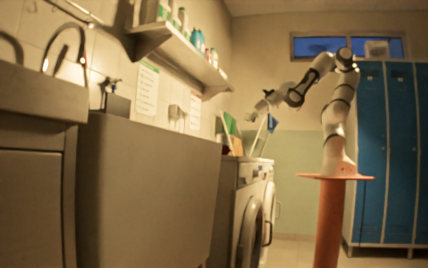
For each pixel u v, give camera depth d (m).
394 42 3.261
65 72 0.884
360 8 2.450
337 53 1.271
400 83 1.921
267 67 2.854
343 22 2.571
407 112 1.891
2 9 0.619
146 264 0.416
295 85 1.373
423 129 1.832
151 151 0.412
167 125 1.656
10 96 0.173
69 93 0.234
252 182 1.214
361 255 2.043
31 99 0.193
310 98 2.673
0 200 0.178
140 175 0.388
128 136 0.354
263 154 2.813
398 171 1.896
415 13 2.281
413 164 1.850
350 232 2.005
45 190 0.224
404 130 1.895
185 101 1.894
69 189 0.254
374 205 1.951
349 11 2.548
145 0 1.337
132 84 1.294
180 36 1.236
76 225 0.294
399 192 1.880
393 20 2.367
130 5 1.217
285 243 2.528
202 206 0.648
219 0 2.574
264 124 2.829
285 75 2.779
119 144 0.337
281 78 2.793
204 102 2.182
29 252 0.201
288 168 2.711
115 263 0.338
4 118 0.182
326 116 1.311
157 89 1.521
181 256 0.550
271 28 2.861
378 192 1.947
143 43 1.276
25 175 0.203
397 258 1.873
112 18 1.103
